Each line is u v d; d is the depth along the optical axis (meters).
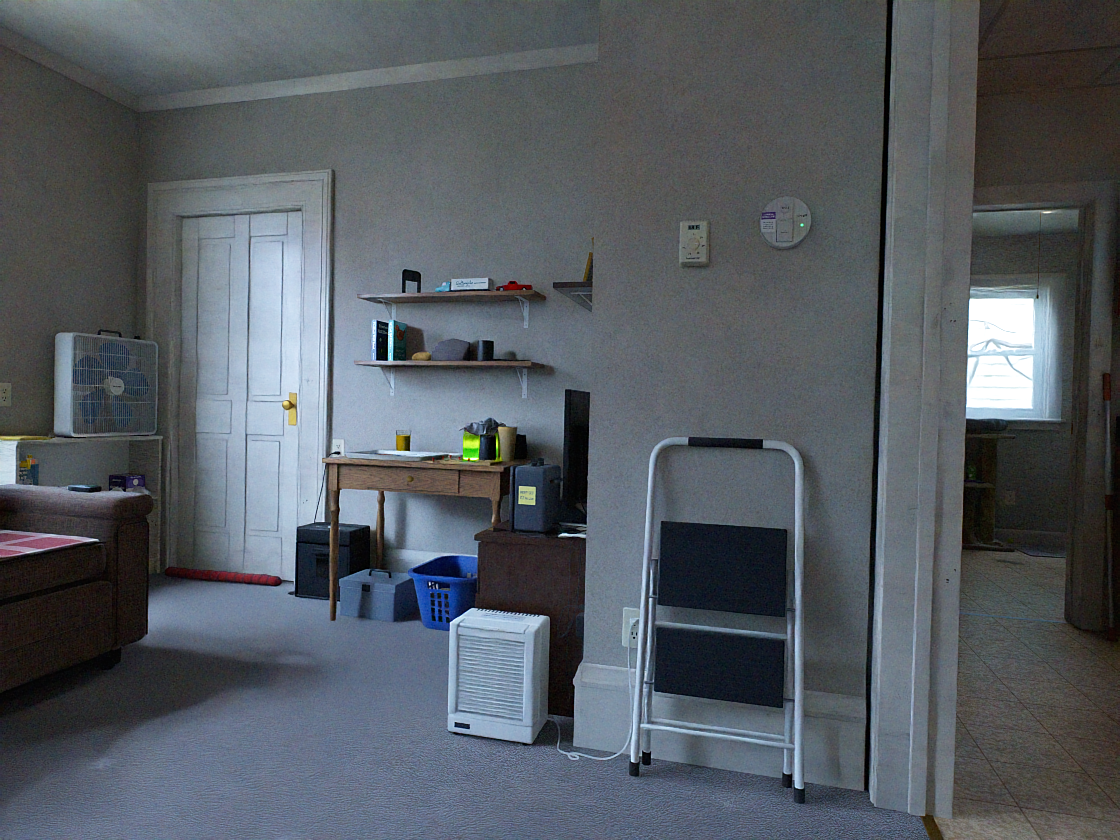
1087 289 3.331
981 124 3.413
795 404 1.889
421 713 2.233
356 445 3.667
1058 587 4.120
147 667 2.560
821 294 1.869
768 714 1.896
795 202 1.843
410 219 3.573
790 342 1.891
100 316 3.819
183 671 2.530
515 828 1.635
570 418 2.494
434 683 2.476
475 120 3.474
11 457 3.166
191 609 3.279
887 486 1.747
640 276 1.997
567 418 2.493
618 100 2.010
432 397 3.549
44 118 3.490
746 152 1.917
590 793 1.792
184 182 3.912
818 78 1.866
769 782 1.866
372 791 1.777
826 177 1.863
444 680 2.505
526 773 1.882
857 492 1.849
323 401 3.685
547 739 2.078
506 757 1.965
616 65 2.010
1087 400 3.299
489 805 1.727
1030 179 3.360
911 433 1.731
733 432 1.933
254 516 3.881
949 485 1.710
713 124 1.939
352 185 3.660
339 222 3.682
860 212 1.841
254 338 3.870
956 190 1.700
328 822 1.641
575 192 3.341
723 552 1.883
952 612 1.711
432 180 3.538
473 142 3.478
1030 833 1.664
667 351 1.979
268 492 3.855
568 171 3.349
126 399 3.742
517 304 3.424
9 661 2.116
